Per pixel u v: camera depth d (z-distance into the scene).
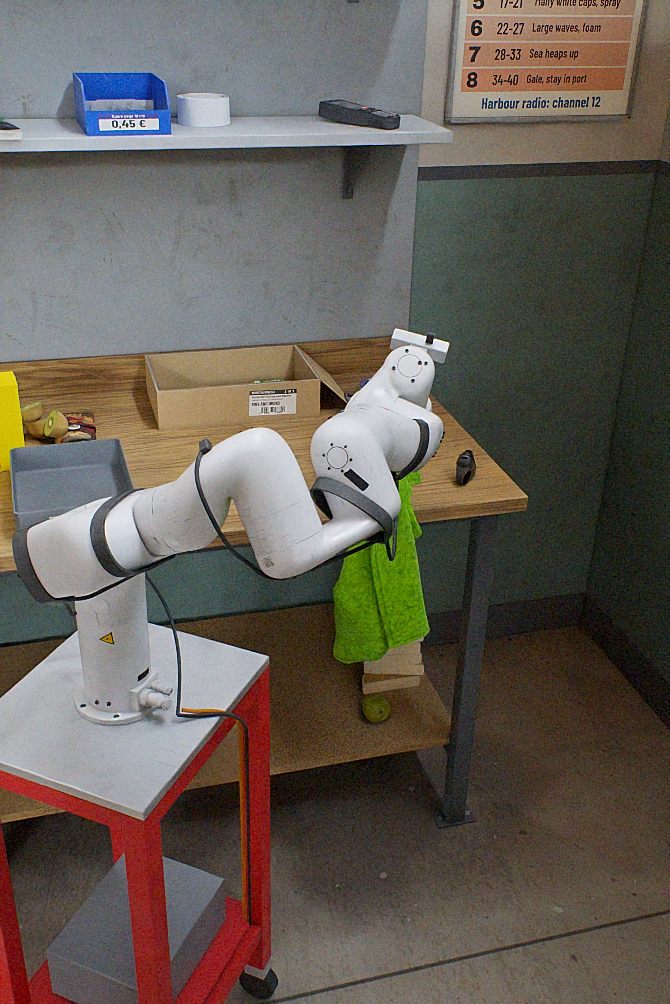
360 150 2.107
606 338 2.597
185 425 2.115
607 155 2.370
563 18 2.191
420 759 2.498
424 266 2.375
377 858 2.221
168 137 1.859
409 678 2.382
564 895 2.147
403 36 2.116
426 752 2.520
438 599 2.841
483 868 2.204
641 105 2.337
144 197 2.125
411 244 2.328
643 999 1.939
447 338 2.476
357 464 1.192
